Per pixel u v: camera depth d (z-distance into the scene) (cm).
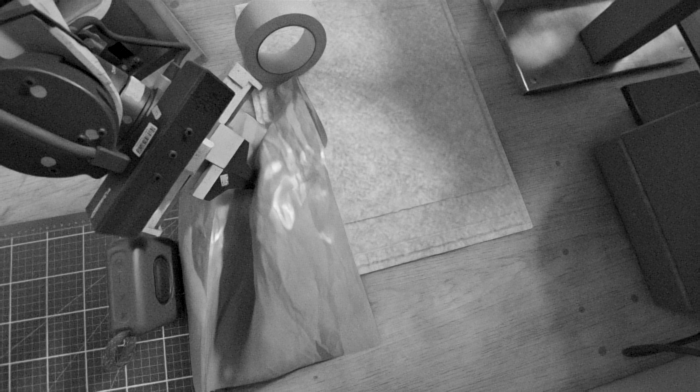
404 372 33.0
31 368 31.9
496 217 36.4
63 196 36.1
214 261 29.8
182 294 33.8
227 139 26.1
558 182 37.7
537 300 34.8
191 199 32.0
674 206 29.8
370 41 40.8
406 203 36.5
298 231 28.2
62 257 34.3
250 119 33.3
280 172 29.3
